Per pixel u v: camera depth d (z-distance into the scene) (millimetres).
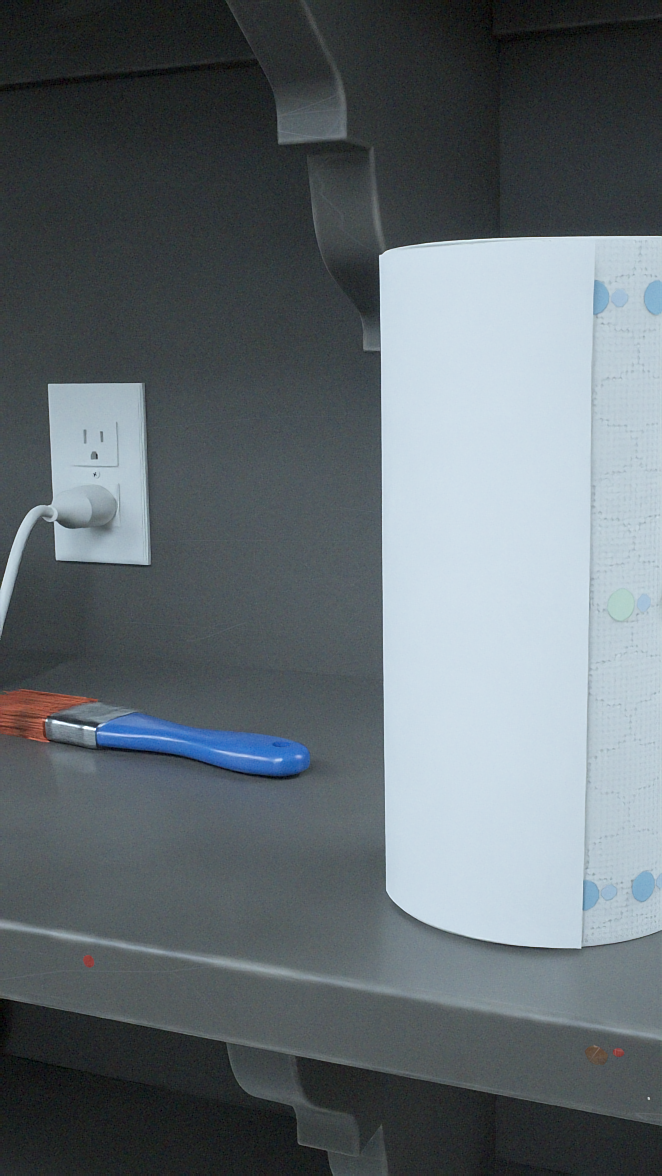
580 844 464
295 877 543
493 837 471
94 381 918
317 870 550
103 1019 994
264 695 831
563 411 442
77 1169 885
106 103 884
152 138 876
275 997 465
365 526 860
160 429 905
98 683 867
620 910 477
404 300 468
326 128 596
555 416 442
